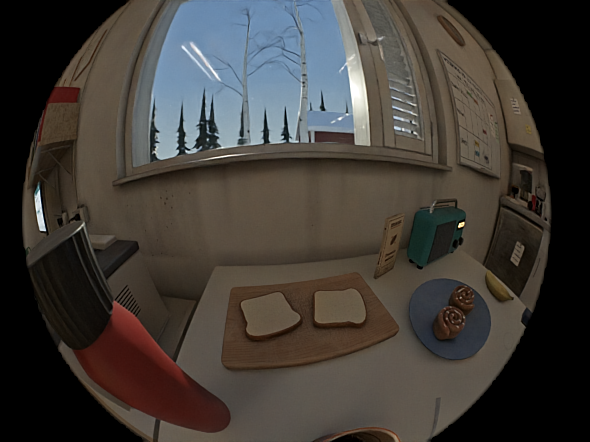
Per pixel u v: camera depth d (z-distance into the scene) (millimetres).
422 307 251
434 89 384
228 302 338
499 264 494
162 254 489
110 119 320
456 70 291
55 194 321
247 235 484
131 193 418
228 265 510
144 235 464
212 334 251
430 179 467
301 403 133
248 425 92
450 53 262
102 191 398
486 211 548
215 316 295
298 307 307
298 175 444
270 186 448
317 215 479
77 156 319
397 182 464
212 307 319
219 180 434
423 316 229
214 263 506
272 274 439
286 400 139
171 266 504
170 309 428
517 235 321
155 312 328
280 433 83
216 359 200
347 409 111
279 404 132
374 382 144
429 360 138
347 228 497
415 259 387
